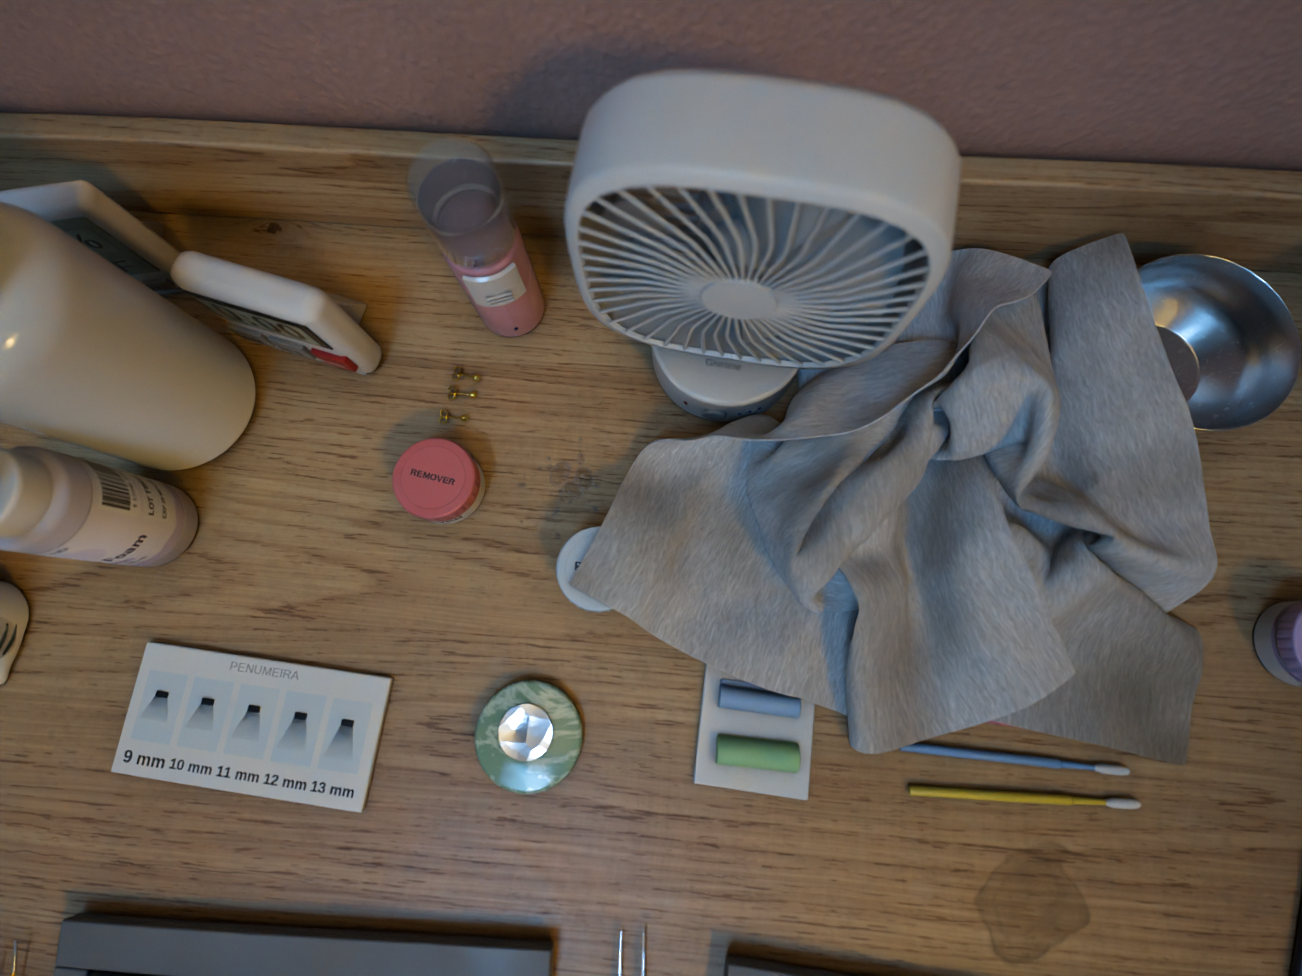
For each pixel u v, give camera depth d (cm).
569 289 36.5
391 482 34.8
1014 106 28.0
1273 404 30.8
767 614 32.4
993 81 26.9
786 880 30.6
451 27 26.4
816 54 26.3
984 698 30.1
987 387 29.4
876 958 30.0
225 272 29.5
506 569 33.7
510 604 33.4
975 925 30.1
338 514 34.5
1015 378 29.0
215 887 31.4
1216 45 24.5
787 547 29.3
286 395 35.8
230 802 32.1
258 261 37.4
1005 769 31.2
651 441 34.7
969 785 31.2
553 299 36.4
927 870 30.5
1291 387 30.6
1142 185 30.0
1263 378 32.2
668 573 32.0
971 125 29.2
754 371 32.0
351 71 28.9
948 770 31.3
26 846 32.0
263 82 30.0
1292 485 33.3
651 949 30.3
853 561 30.0
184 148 32.3
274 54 28.4
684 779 31.6
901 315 24.8
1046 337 34.9
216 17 26.8
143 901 31.4
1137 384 30.6
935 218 19.7
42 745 32.8
